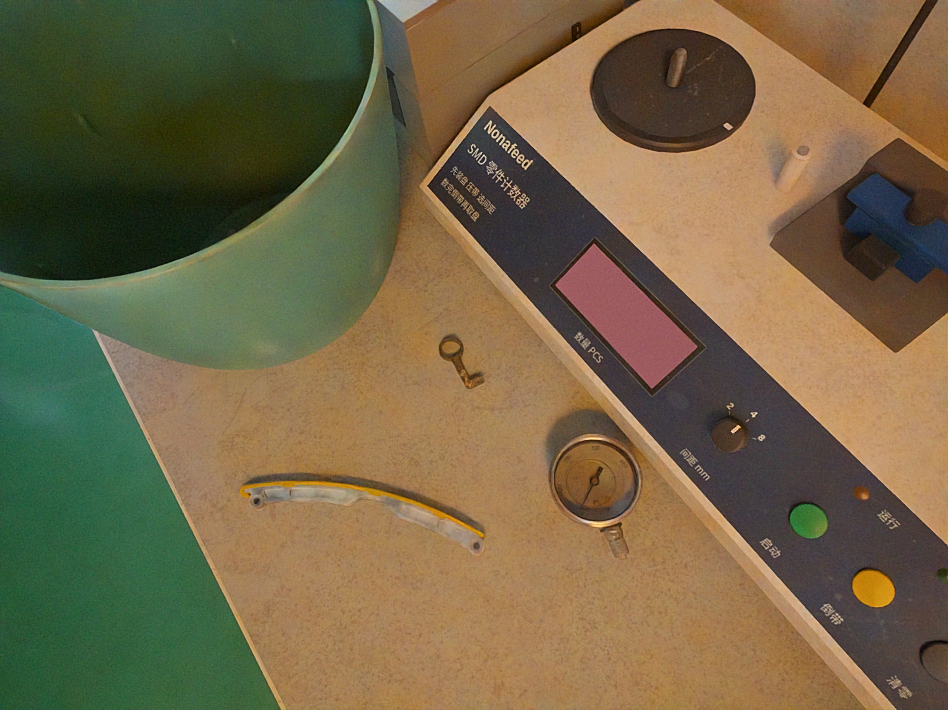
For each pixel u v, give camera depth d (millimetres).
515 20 546
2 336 1523
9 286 341
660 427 454
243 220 623
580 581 464
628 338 469
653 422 457
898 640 377
